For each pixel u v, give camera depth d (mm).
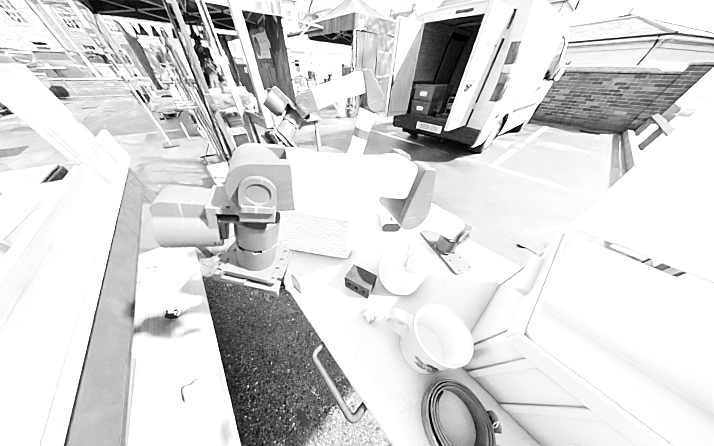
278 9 3316
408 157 284
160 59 1318
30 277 283
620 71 4448
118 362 369
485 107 2472
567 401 208
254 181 160
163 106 3097
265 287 282
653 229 284
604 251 319
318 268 516
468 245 596
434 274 508
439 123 2993
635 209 292
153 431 583
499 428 266
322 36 6025
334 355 364
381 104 611
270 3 3208
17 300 256
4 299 245
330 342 377
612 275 324
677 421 296
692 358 295
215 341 779
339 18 4599
